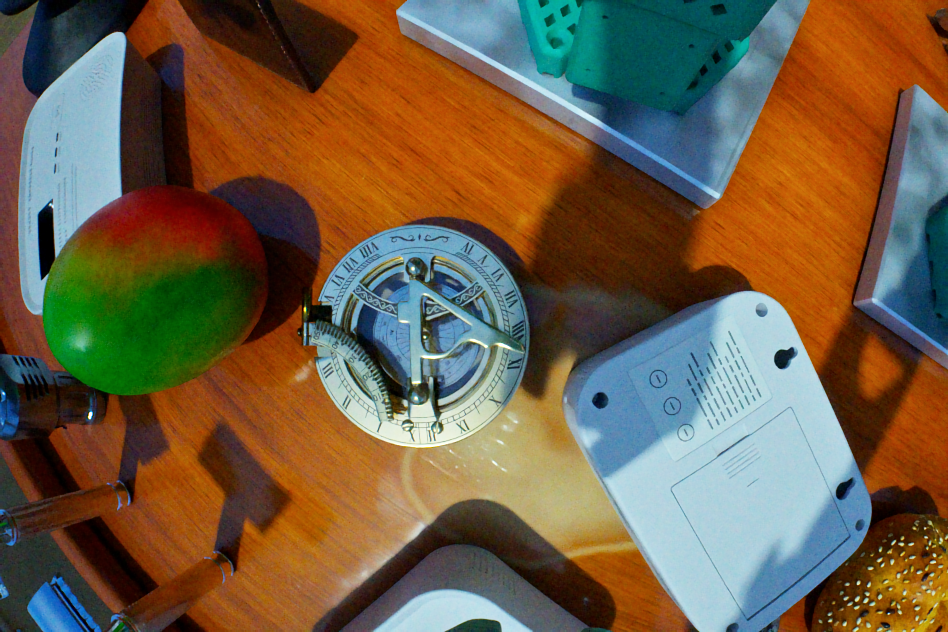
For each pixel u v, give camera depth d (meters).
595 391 0.128
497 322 0.144
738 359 0.145
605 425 0.127
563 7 0.166
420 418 0.126
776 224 0.210
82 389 0.075
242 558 0.101
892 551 0.155
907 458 0.204
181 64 0.132
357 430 0.134
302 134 0.150
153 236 0.072
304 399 0.129
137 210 0.071
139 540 0.078
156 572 0.077
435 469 0.140
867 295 0.204
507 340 0.137
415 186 0.162
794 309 0.202
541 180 0.179
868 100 0.259
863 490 0.148
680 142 0.184
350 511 0.125
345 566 0.117
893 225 0.215
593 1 0.105
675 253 0.190
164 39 0.129
